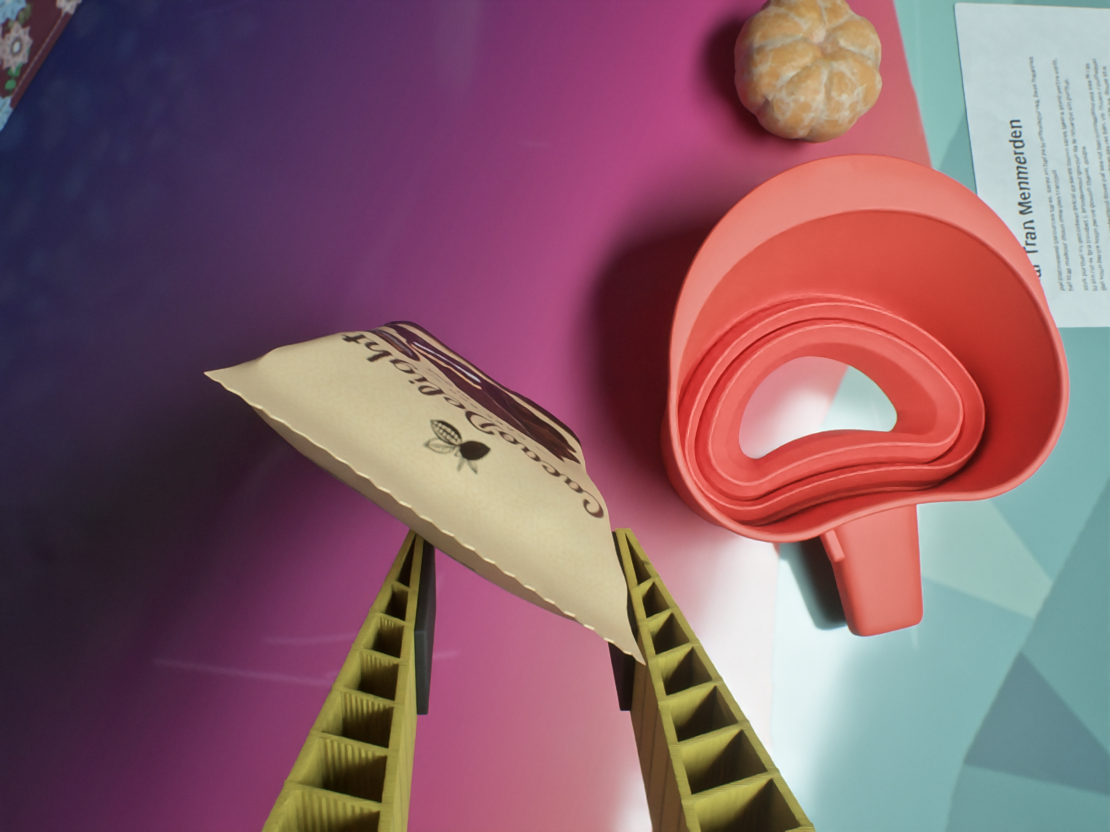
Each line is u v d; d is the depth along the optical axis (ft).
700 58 1.316
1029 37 1.397
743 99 1.249
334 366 0.524
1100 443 1.320
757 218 1.073
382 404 0.518
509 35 1.279
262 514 1.142
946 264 1.173
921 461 1.245
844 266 1.208
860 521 1.144
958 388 1.256
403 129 1.238
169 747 1.090
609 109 1.285
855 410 1.274
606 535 0.561
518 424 0.695
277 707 1.113
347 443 0.476
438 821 1.121
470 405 0.608
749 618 1.211
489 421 0.595
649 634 0.528
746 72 1.219
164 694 1.097
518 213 1.245
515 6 1.287
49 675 1.083
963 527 1.272
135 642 1.101
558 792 1.146
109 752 1.080
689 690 0.487
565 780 1.149
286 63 1.228
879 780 1.205
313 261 1.196
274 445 1.156
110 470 1.124
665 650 0.559
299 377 0.501
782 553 1.230
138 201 1.175
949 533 1.268
